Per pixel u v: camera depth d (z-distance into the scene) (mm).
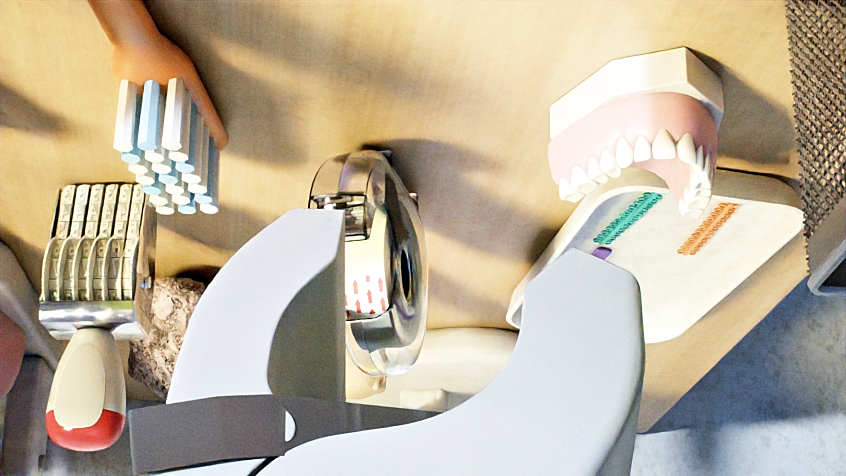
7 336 685
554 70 501
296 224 285
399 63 499
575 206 606
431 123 540
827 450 954
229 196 605
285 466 218
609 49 487
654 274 667
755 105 521
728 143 549
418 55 494
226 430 222
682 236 625
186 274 689
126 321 564
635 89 485
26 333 711
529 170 575
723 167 569
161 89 496
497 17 470
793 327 981
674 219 609
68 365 560
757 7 461
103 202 587
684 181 514
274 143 558
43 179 593
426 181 587
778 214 593
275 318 248
